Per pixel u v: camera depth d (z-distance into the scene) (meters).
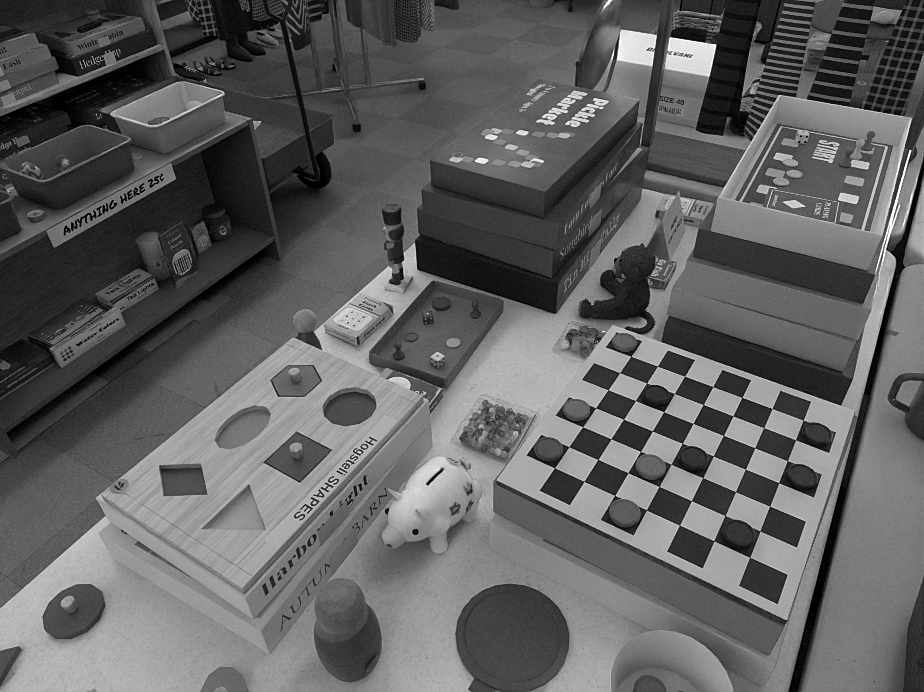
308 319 1.010
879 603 0.779
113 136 1.997
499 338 1.116
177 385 2.121
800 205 0.944
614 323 1.138
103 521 0.877
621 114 1.239
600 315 1.138
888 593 0.788
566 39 4.236
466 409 1.005
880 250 0.912
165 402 2.070
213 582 0.725
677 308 1.038
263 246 2.499
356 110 3.545
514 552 0.814
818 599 1.489
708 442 0.803
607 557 0.742
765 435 0.809
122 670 0.740
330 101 3.632
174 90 2.251
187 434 0.840
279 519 0.750
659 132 1.598
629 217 1.371
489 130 1.203
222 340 2.269
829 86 1.301
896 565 0.813
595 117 1.232
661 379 0.879
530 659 0.737
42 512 1.792
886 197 0.965
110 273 2.308
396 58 4.059
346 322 1.121
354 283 2.480
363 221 2.778
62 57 2.740
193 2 3.060
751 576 0.680
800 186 1.019
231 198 2.526
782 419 0.827
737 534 0.707
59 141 1.986
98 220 1.909
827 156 1.083
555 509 0.742
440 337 1.115
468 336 1.115
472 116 3.468
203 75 3.818
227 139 2.354
